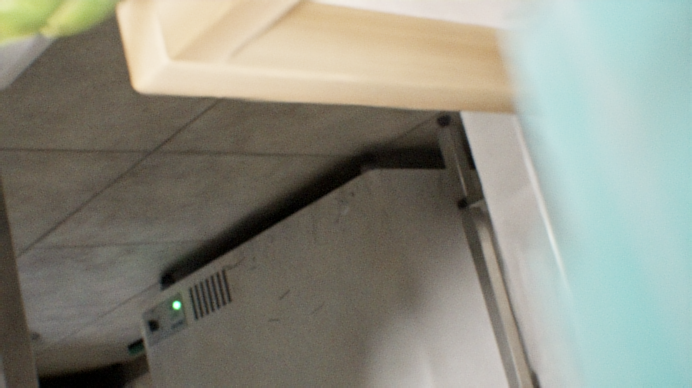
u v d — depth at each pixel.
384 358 2.660
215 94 0.339
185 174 2.621
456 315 2.694
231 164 2.637
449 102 0.404
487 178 0.620
